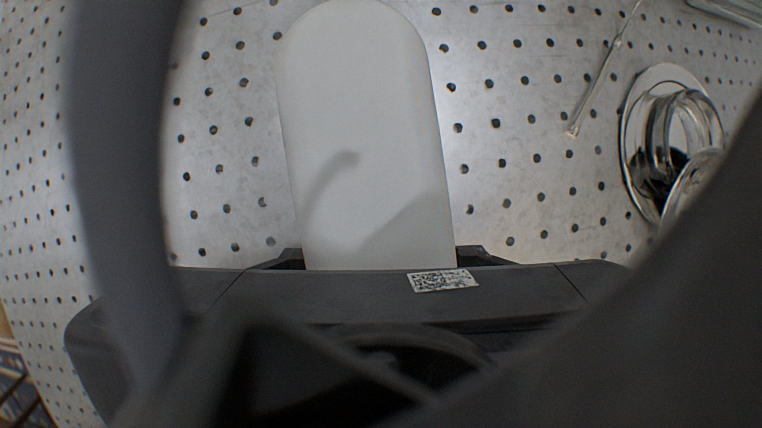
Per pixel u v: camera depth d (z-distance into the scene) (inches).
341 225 5.76
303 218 5.86
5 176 7.72
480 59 7.89
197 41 7.59
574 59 7.92
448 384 2.61
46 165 7.79
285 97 5.56
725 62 7.95
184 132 7.89
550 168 8.29
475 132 8.12
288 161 5.85
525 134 8.16
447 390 2.63
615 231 8.58
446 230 5.98
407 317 3.73
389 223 5.78
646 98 8.04
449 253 6.04
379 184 5.69
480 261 6.23
